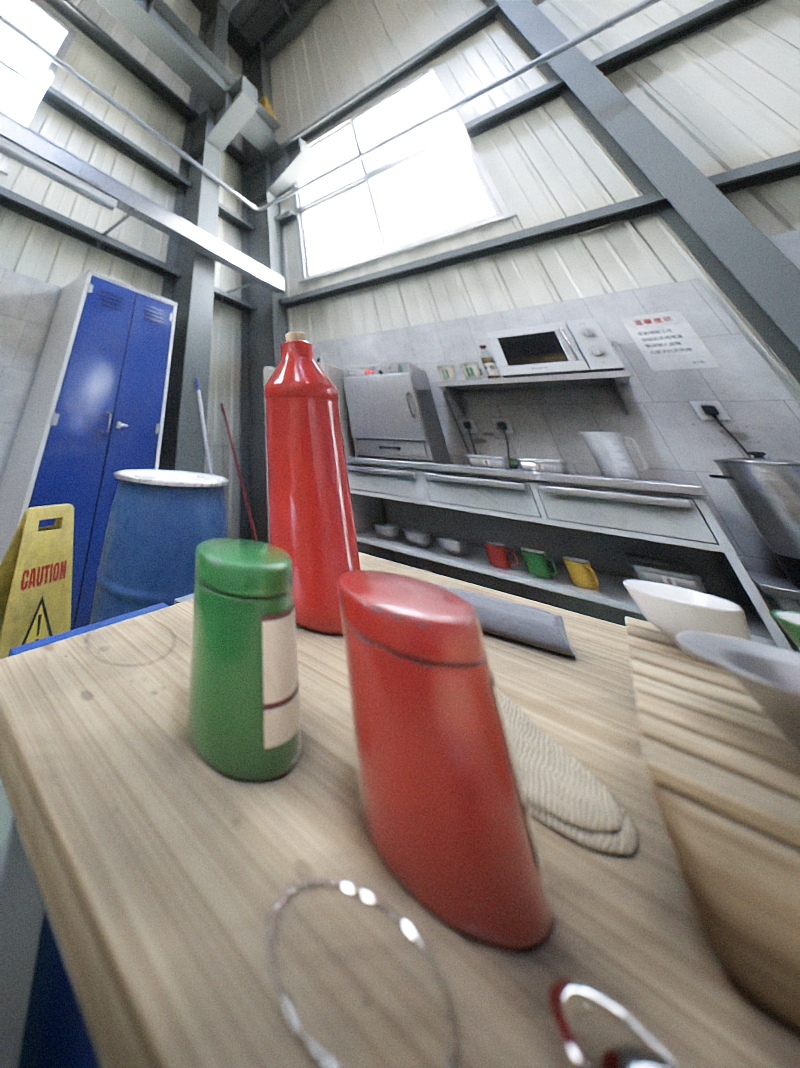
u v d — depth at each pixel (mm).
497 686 298
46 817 177
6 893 213
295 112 4943
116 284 2170
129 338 2094
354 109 4021
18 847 223
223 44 4836
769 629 996
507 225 2424
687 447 1537
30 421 1777
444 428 2209
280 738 209
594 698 291
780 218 1607
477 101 2955
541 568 1408
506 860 148
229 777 200
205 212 3119
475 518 1899
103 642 320
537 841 178
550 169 2366
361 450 2134
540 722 260
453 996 125
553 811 188
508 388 2050
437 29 3598
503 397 2058
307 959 131
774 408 1424
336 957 132
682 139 1952
